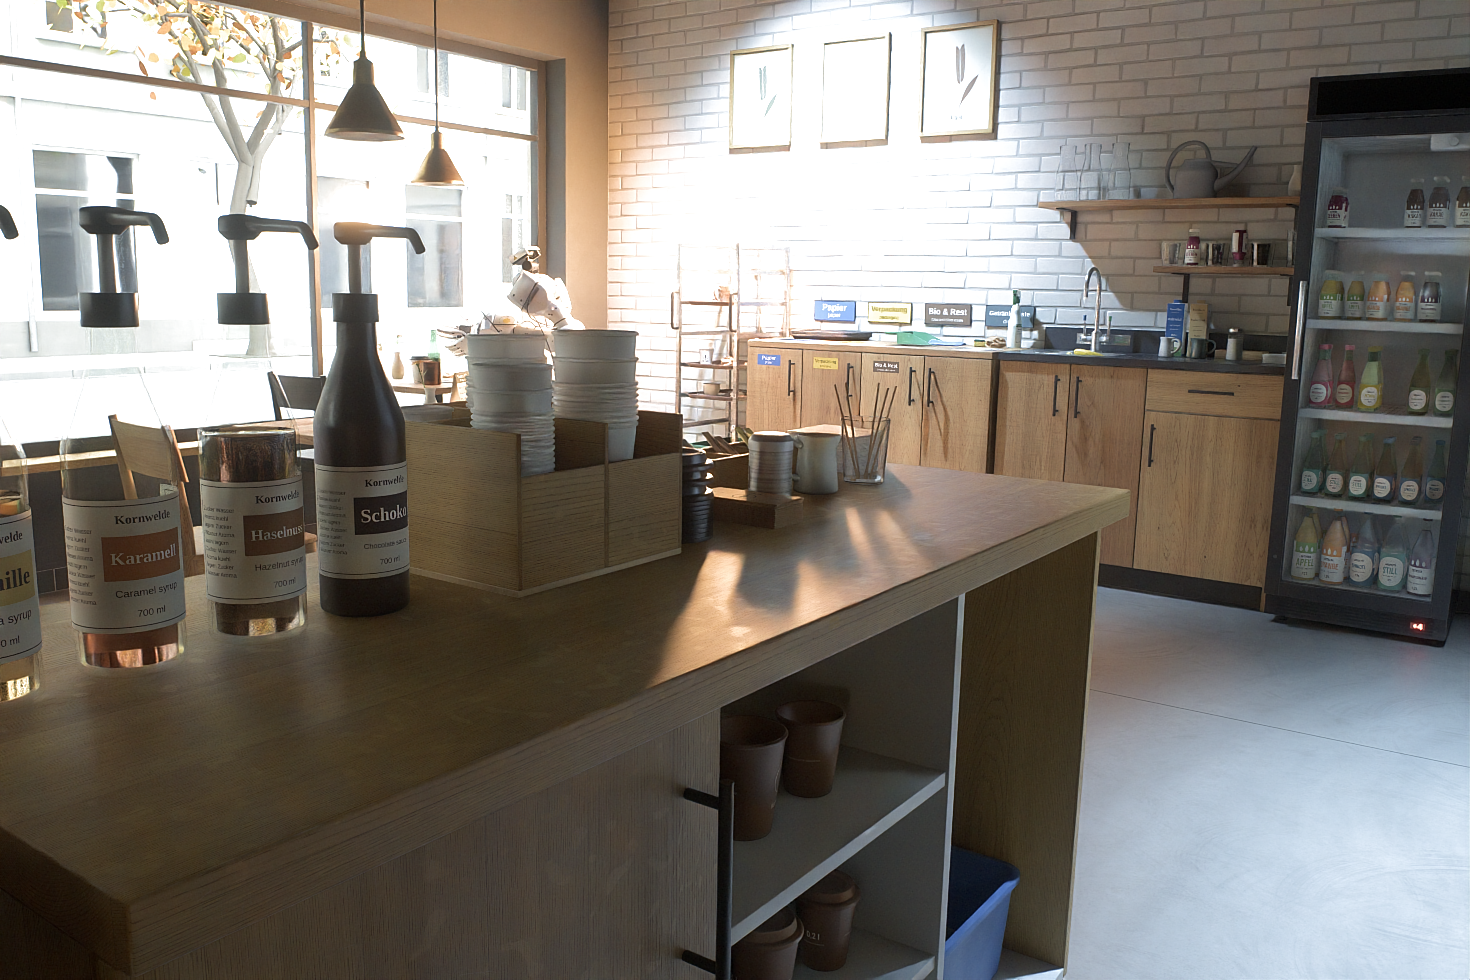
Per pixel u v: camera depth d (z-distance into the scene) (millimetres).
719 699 912
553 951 816
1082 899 2330
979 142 5440
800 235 6054
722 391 6245
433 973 724
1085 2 5077
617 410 1196
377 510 988
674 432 1246
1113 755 3069
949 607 1372
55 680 826
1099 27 5058
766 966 1263
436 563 1134
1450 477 3930
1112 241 5146
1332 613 4231
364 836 642
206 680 835
